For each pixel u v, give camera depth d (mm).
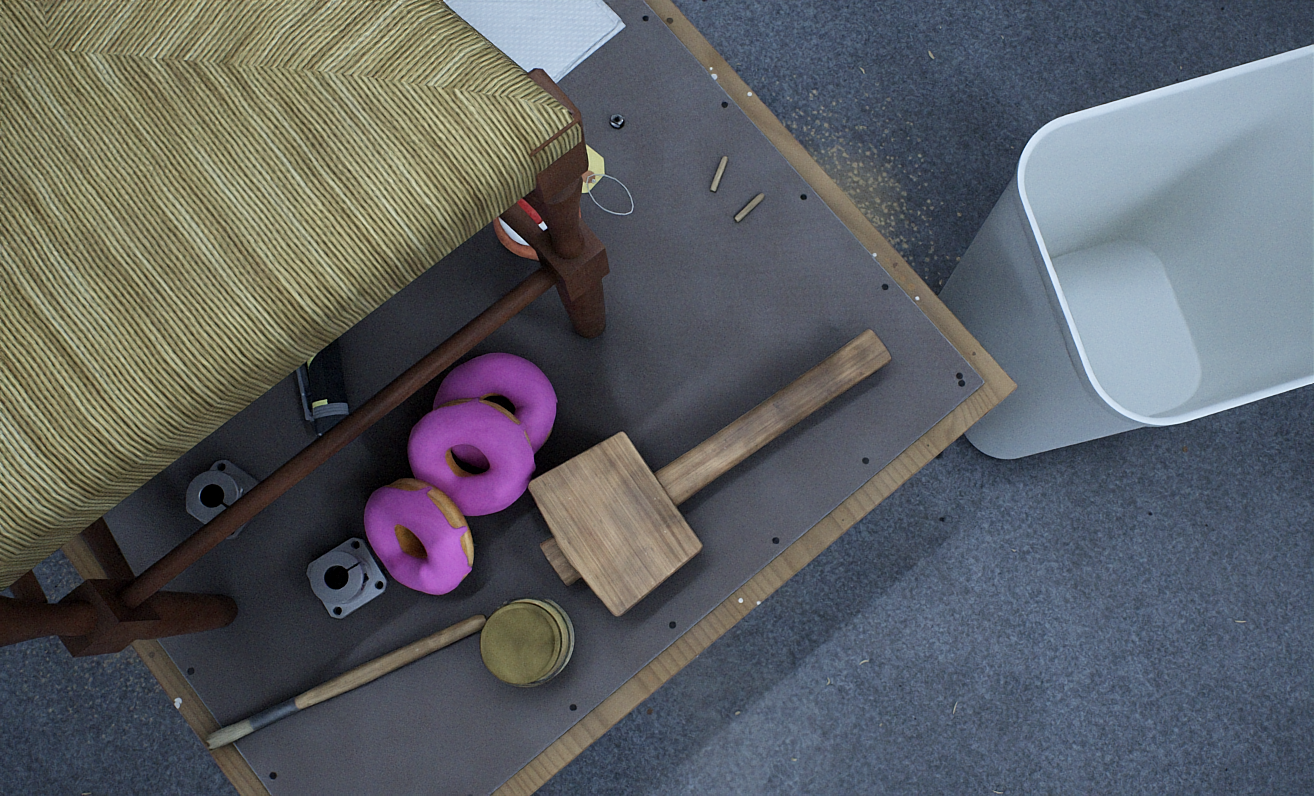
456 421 870
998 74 1509
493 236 984
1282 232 1199
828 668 1365
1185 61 1513
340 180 515
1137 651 1370
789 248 983
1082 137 1014
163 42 533
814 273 979
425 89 523
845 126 1495
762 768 1343
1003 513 1401
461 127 521
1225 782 1343
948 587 1384
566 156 565
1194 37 1520
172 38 532
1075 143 1024
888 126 1495
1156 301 1429
